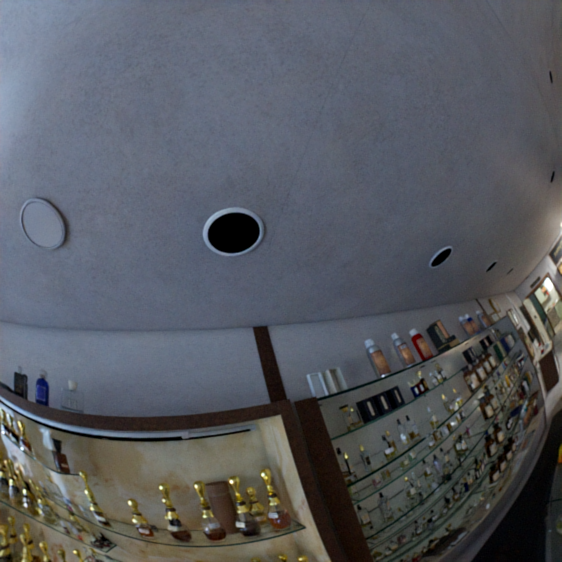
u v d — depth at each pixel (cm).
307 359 117.8
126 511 37.0
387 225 85.5
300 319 129.1
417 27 24.5
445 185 74.7
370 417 91.3
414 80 40.4
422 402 116.0
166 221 59.1
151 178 48.2
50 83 13.7
